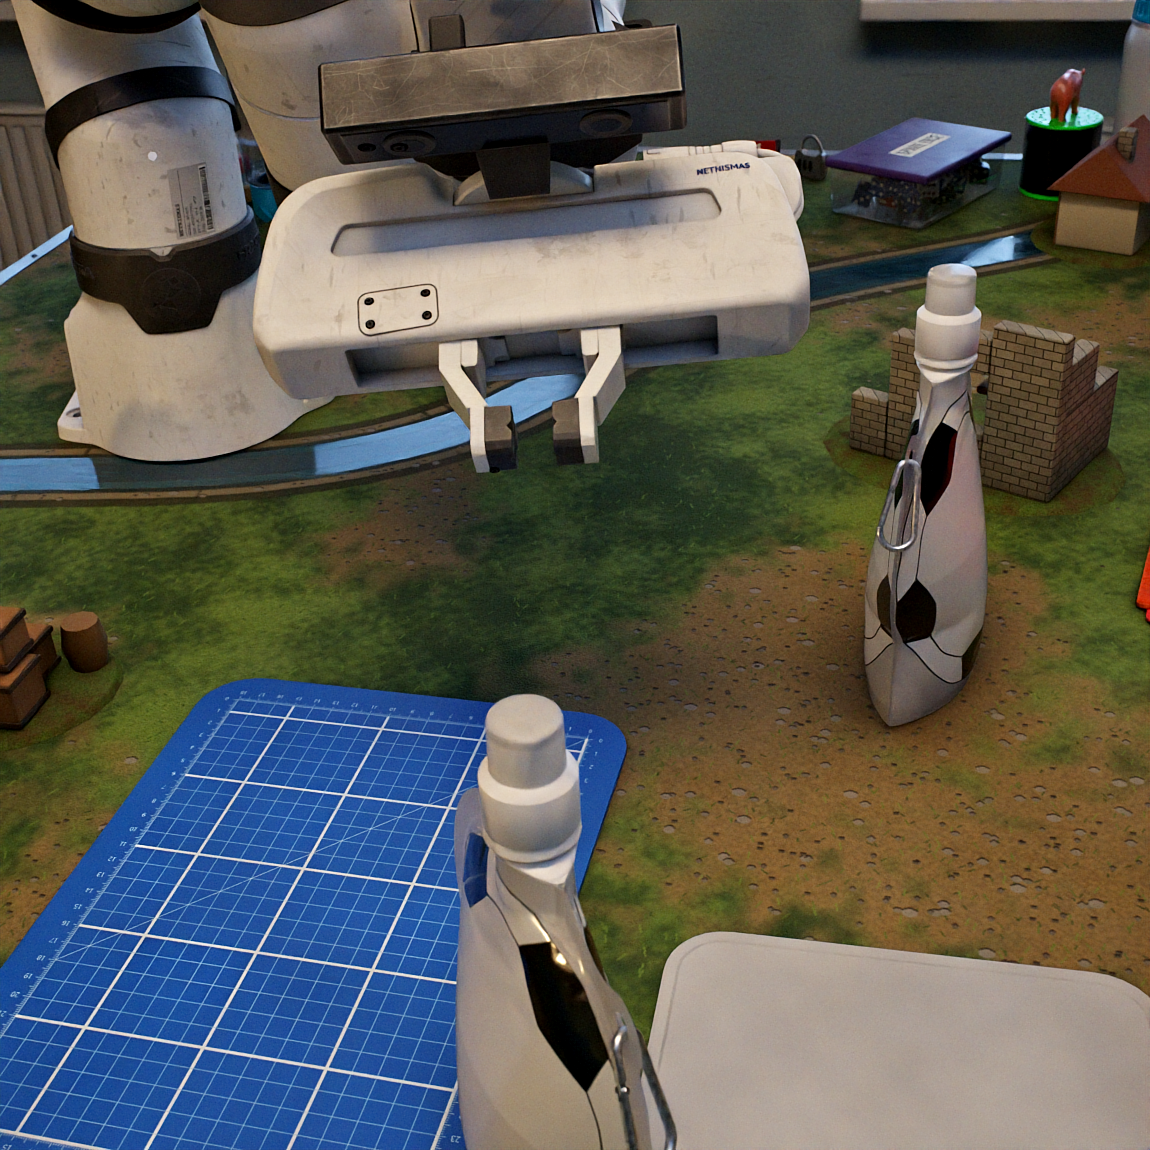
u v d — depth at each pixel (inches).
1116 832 26.23
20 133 100.50
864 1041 22.64
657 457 38.81
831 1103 21.74
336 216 22.81
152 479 39.25
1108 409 36.89
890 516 27.31
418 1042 23.00
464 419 21.88
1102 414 36.65
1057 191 53.27
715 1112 21.71
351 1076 22.53
